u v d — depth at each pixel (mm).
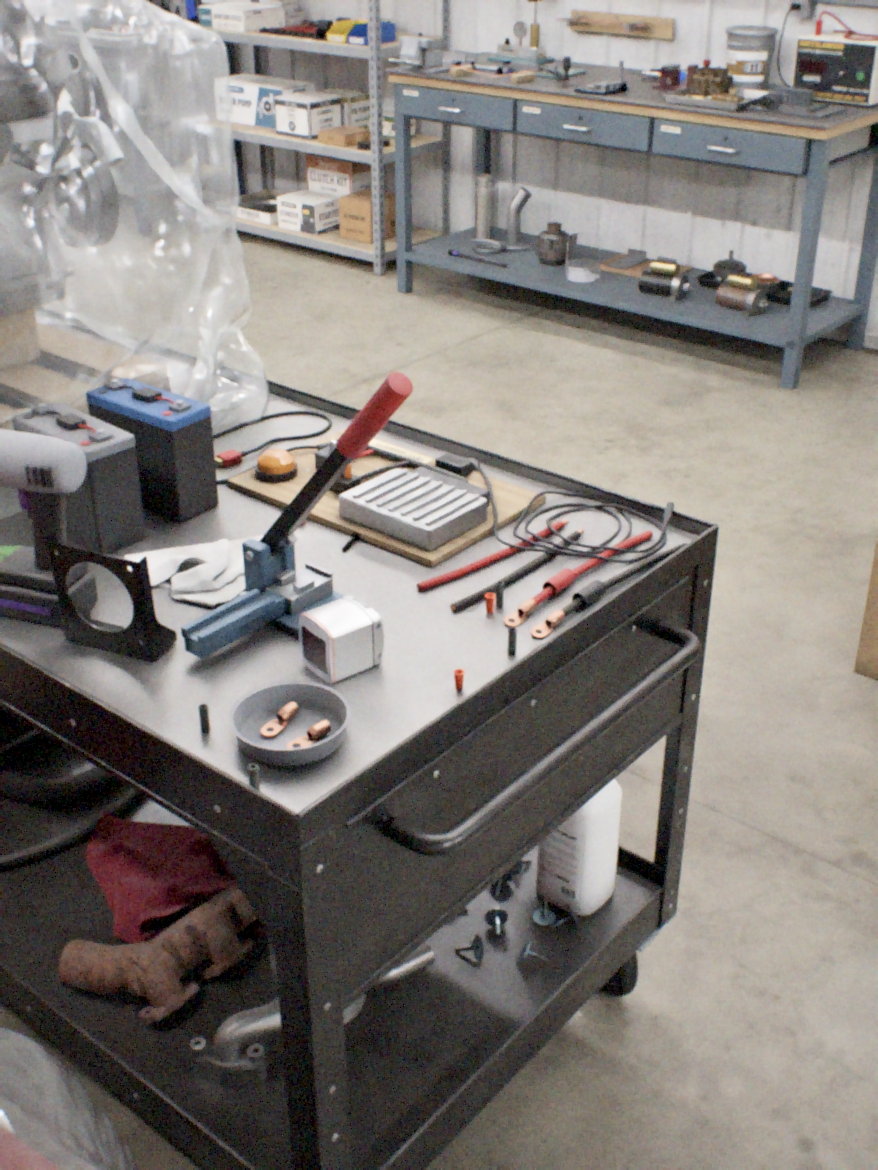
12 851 2249
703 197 5427
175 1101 1804
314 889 1358
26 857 2209
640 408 4647
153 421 1849
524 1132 2049
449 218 6313
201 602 1691
